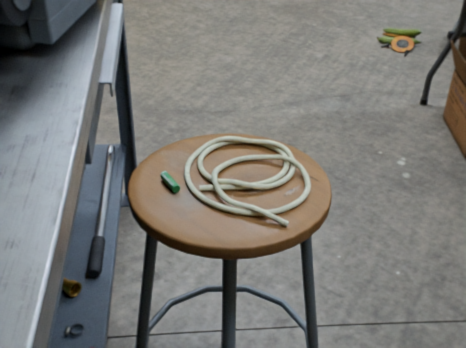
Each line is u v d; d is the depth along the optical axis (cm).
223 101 268.5
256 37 324.8
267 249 97.6
